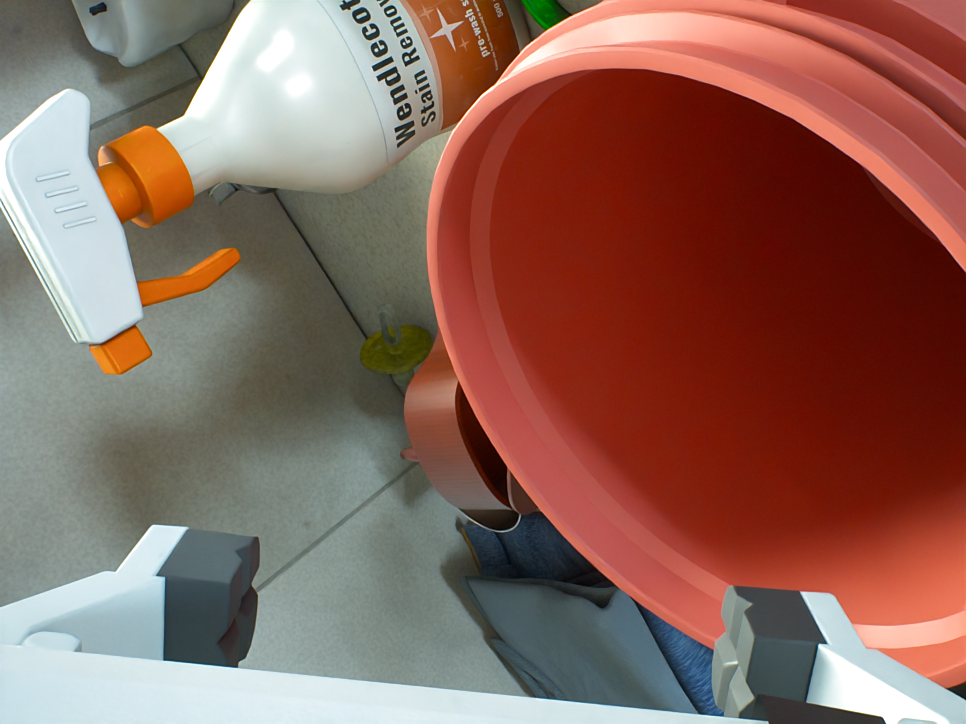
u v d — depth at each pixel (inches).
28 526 24.66
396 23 17.84
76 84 26.89
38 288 25.62
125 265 15.48
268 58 16.63
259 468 27.82
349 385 29.58
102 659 4.02
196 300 27.64
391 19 17.78
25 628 4.65
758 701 4.35
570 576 27.81
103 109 27.15
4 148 14.54
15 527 24.51
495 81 19.32
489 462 21.77
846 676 5.22
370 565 29.03
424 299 27.11
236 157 16.45
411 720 3.81
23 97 26.14
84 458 25.55
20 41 26.32
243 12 17.03
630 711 4.06
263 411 28.13
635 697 25.61
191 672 3.99
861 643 5.42
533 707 4.00
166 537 5.73
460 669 29.97
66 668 3.90
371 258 27.80
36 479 24.91
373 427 29.76
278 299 28.86
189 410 27.09
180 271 27.54
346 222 27.70
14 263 25.42
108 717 3.65
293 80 16.75
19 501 24.64
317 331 29.32
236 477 27.46
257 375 28.20
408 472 30.12
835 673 5.28
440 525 30.37
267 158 16.71
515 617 27.68
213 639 5.43
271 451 28.07
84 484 25.46
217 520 27.02
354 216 27.28
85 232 15.12
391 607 29.16
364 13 17.47
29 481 24.82
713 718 4.08
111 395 26.12
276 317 28.75
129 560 5.44
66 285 15.00
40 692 3.74
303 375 28.89
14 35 26.27
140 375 26.57
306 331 29.15
